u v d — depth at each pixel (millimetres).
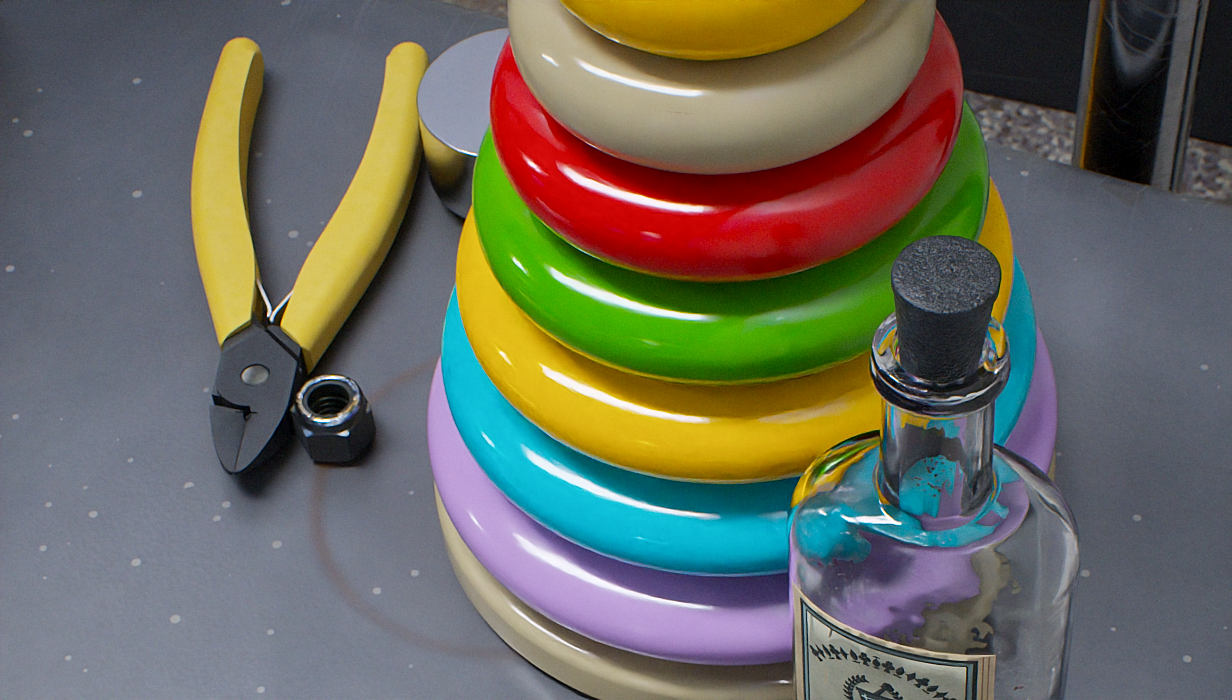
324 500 537
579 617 485
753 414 453
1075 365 546
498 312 470
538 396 462
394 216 571
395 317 565
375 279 572
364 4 624
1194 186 1302
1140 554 517
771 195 427
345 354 560
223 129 585
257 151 597
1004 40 1315
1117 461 531
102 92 612
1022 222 571
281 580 526
